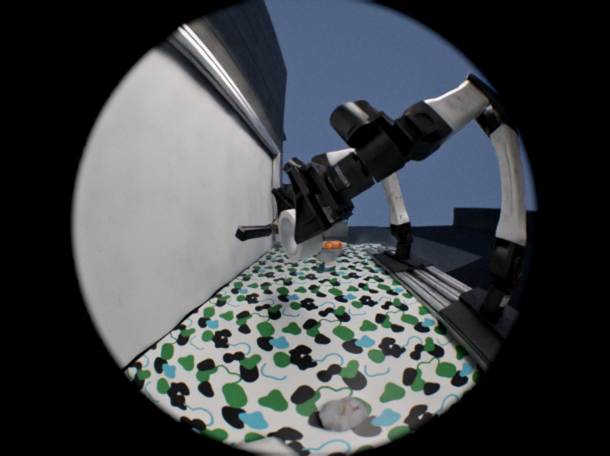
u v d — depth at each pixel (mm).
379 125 122
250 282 392
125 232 74
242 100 311
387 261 432
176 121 140
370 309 245
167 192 171
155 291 118
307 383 92
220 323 193
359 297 300
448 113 58
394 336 149
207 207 307
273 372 108
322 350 154
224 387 60
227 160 369
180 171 195
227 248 387
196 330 151
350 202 215
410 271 358
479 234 2766
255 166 595
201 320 183
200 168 260
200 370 71
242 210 496
